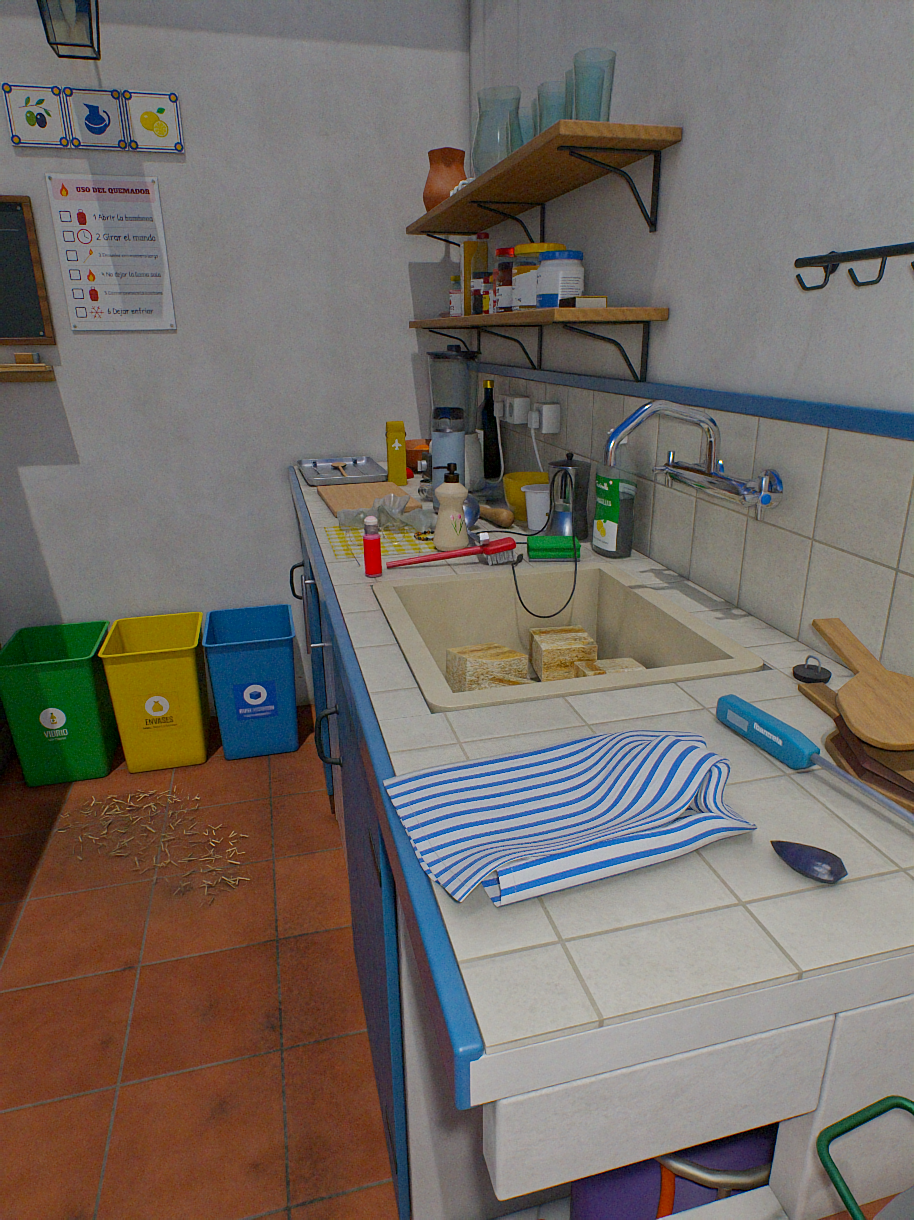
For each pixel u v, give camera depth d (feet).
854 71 3.015
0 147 7.011
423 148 7.887
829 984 1.792
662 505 4.719
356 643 3.635
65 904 6.227
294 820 7.274
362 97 7.605
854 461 3.154
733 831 2.148
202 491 8.421
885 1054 1.938
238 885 6.421
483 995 1.696
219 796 7.665
